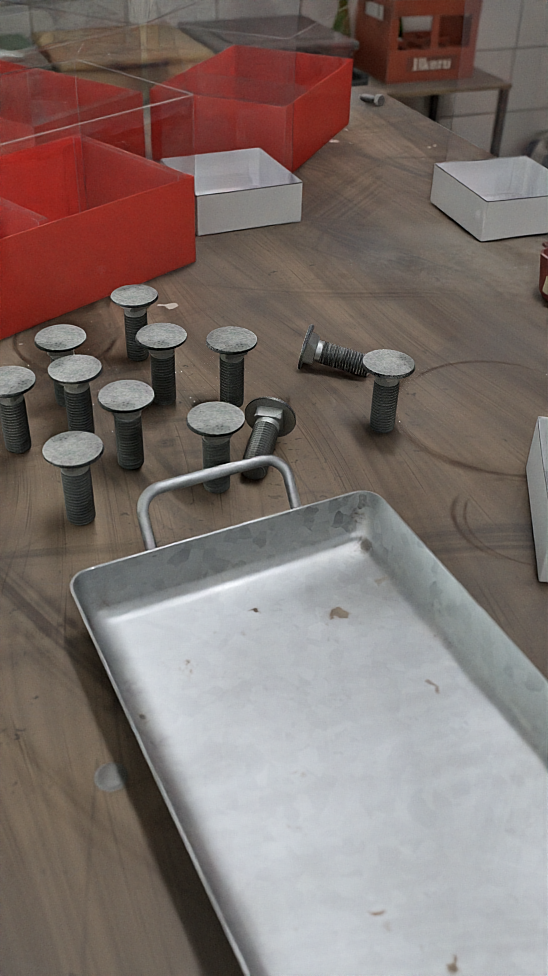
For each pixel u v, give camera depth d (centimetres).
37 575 49.3
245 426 60.7
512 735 41.6
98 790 39.2
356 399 63.6
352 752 40.7
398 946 34.0
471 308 74.7
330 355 65.0
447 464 58.1
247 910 34.9
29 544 51.2
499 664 43.0
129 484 55.6
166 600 47.5
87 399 57.2
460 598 45.0
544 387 65.6
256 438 56.3
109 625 46.1
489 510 54.6
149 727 41.4
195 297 74.8
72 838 37.4
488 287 77.8
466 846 37.3
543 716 40.7
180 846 37.3
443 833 37.7
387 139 107.7
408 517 53.9
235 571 48.9
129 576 46.3
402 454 58.8
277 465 49.0
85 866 36.4
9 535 51.7
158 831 37.8
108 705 42.7
